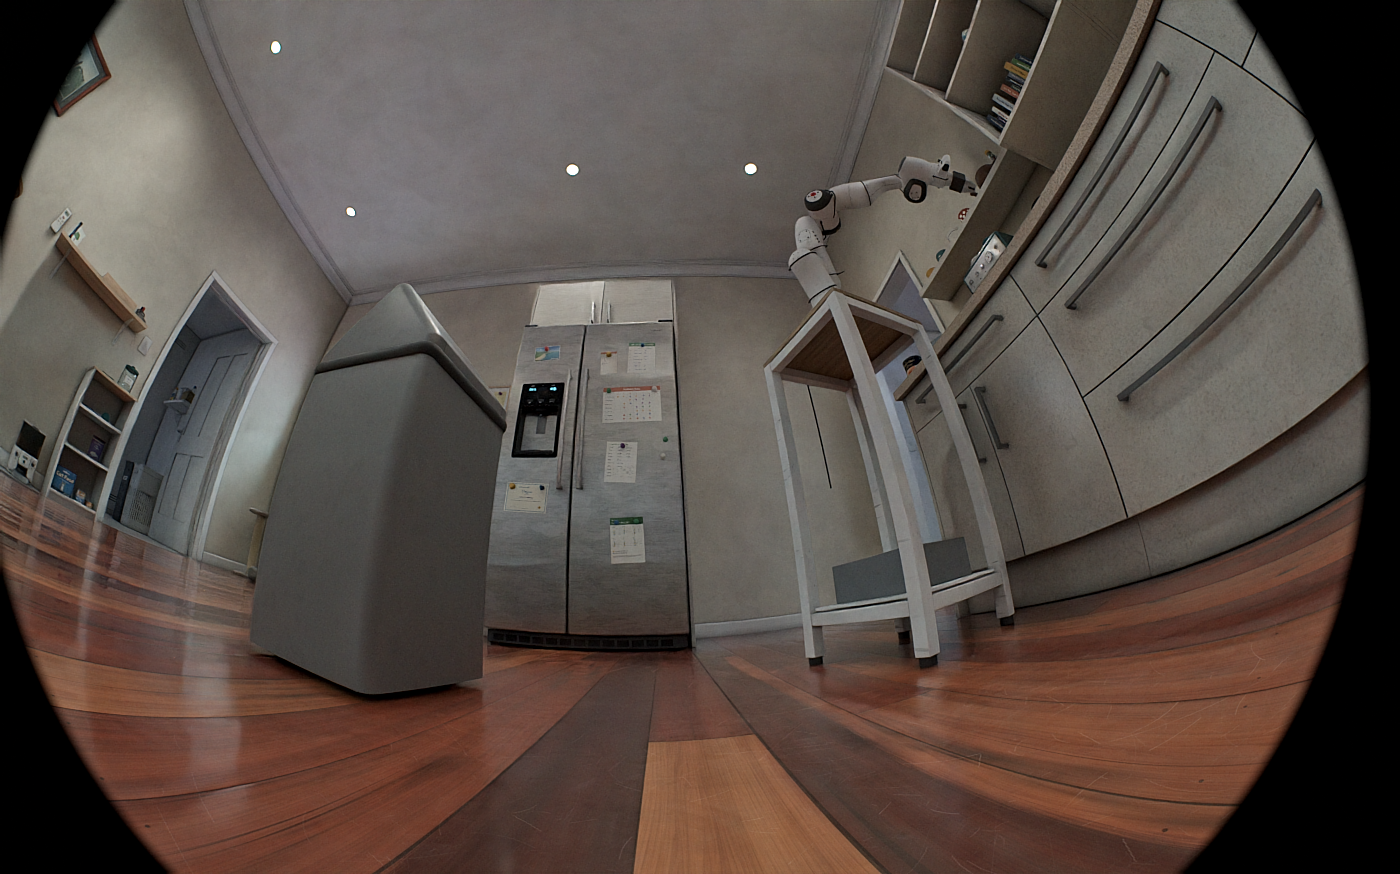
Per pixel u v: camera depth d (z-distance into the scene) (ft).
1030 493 2.482
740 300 11.279
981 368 3.144
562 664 3.351
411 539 1.736
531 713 1.530
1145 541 1.360
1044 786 0.322
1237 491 0.684
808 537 3.187
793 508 3.329
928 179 3.580
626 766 0.960
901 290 7.844
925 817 0.416
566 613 4.912
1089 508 1.839
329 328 10.202
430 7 4.331
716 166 8.799
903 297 9.803
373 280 10.743
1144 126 0.907
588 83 6.681
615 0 5.044
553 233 10.338
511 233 10.147
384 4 3.882
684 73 6.623
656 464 6.078
